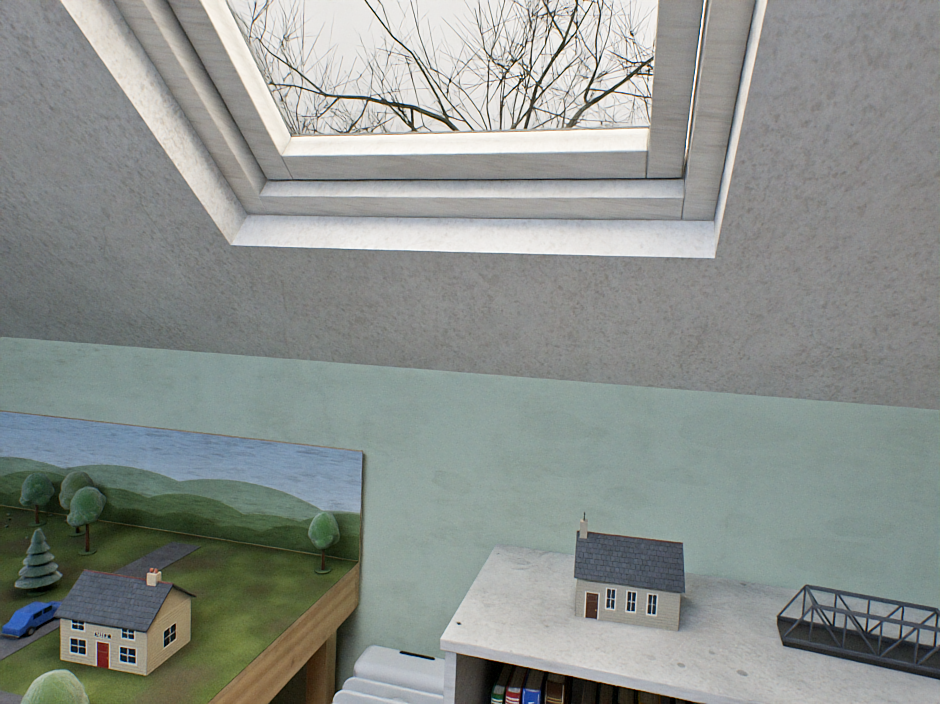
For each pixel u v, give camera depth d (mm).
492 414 1265
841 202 765
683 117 830
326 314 1198
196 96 920
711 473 1165
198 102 929
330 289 1128
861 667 900
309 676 1310
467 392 1275
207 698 893
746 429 1143
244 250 1083
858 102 661
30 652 988
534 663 885
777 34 621
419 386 1302
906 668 894
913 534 1088
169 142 929
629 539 1013
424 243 998
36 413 1571
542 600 1045
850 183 741
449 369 1275
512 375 1245
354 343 1266
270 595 1187
